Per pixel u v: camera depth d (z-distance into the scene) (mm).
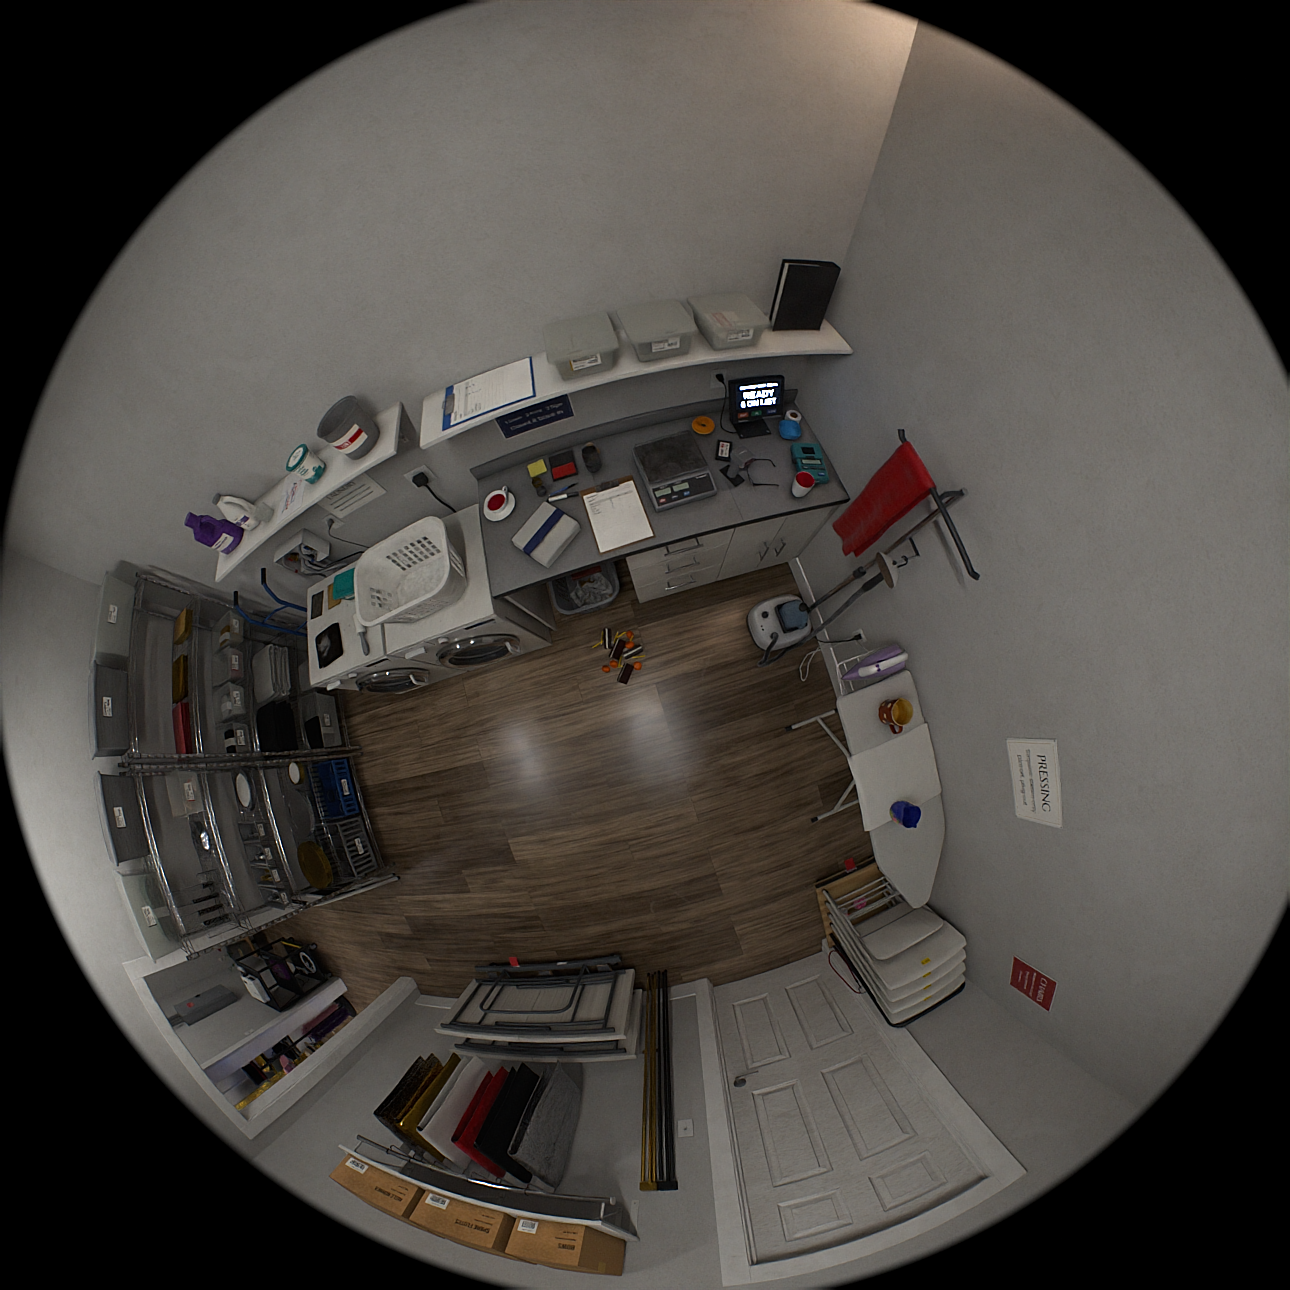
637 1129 695
